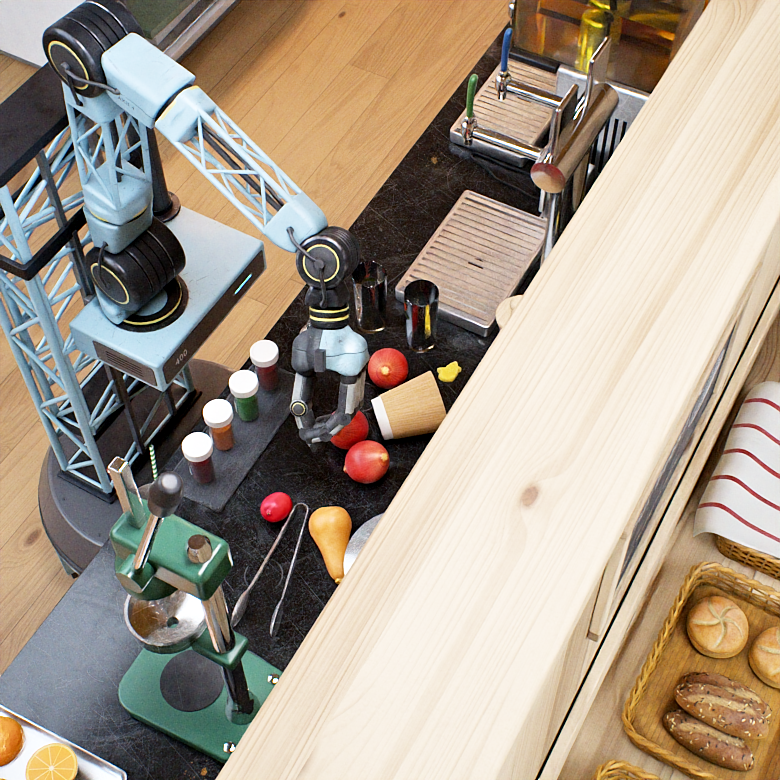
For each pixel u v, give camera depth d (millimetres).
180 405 2863
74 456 2781
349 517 1972
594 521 1147
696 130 1455
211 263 2394
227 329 3411
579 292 1311
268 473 2076
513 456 1190
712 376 1657
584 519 1149
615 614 1921
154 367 2252
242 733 1790
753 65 1521
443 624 1088
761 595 1965
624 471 1179
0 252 3585
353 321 2267
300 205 1788
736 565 2035
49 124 2058
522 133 2514
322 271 1793
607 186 1403
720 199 1389
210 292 2350
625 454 1190
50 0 3661
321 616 1094
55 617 1925
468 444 1199
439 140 2548
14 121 2063
